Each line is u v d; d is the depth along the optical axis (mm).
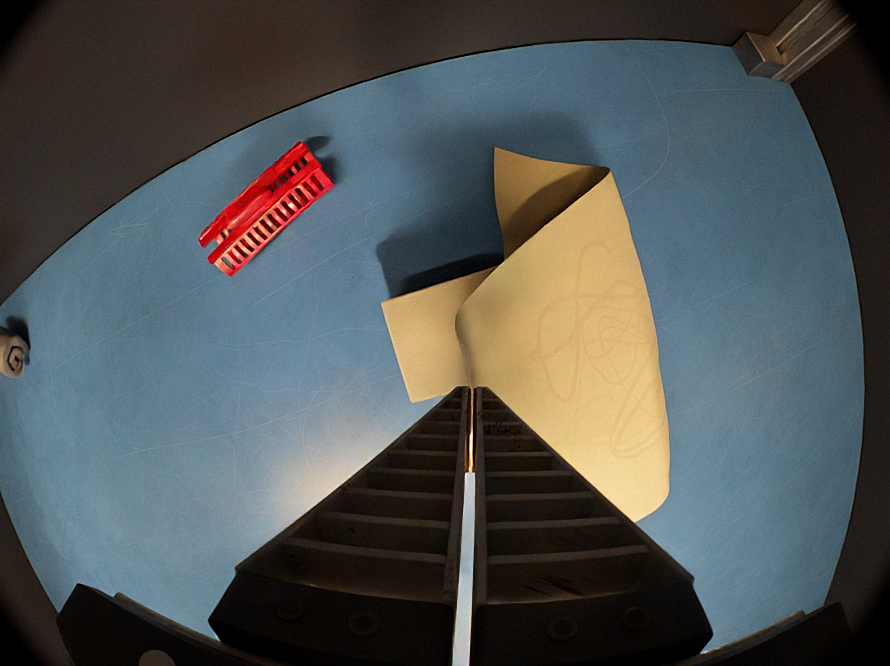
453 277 271
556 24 234
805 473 247
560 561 58
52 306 308
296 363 281
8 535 323
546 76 261
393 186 272
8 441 333
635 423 224
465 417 121
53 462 317
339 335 278
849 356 240
